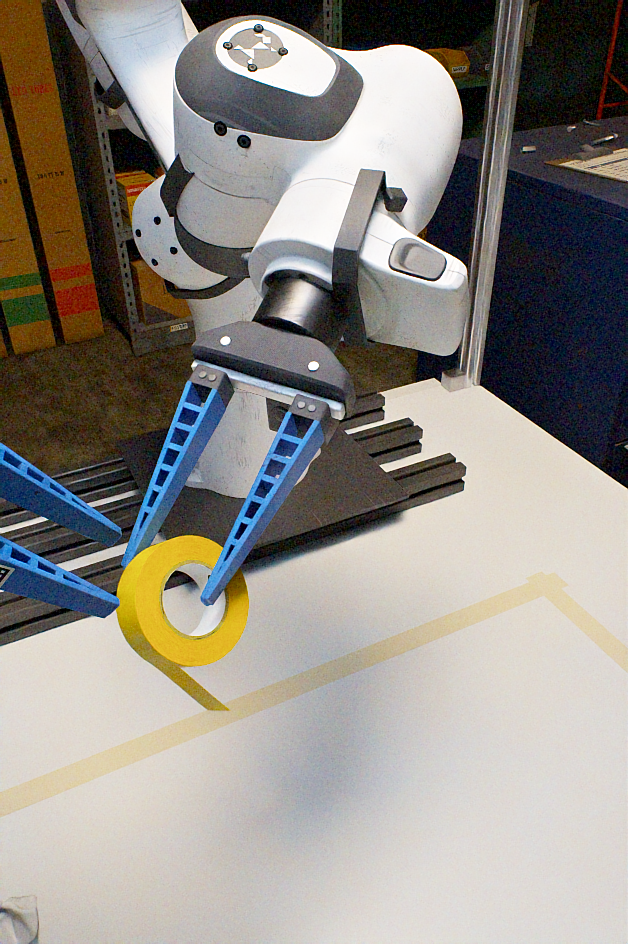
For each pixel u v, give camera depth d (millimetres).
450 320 417
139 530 386
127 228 2815
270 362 405
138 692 752
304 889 593
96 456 2473
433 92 456
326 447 1021
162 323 3078
